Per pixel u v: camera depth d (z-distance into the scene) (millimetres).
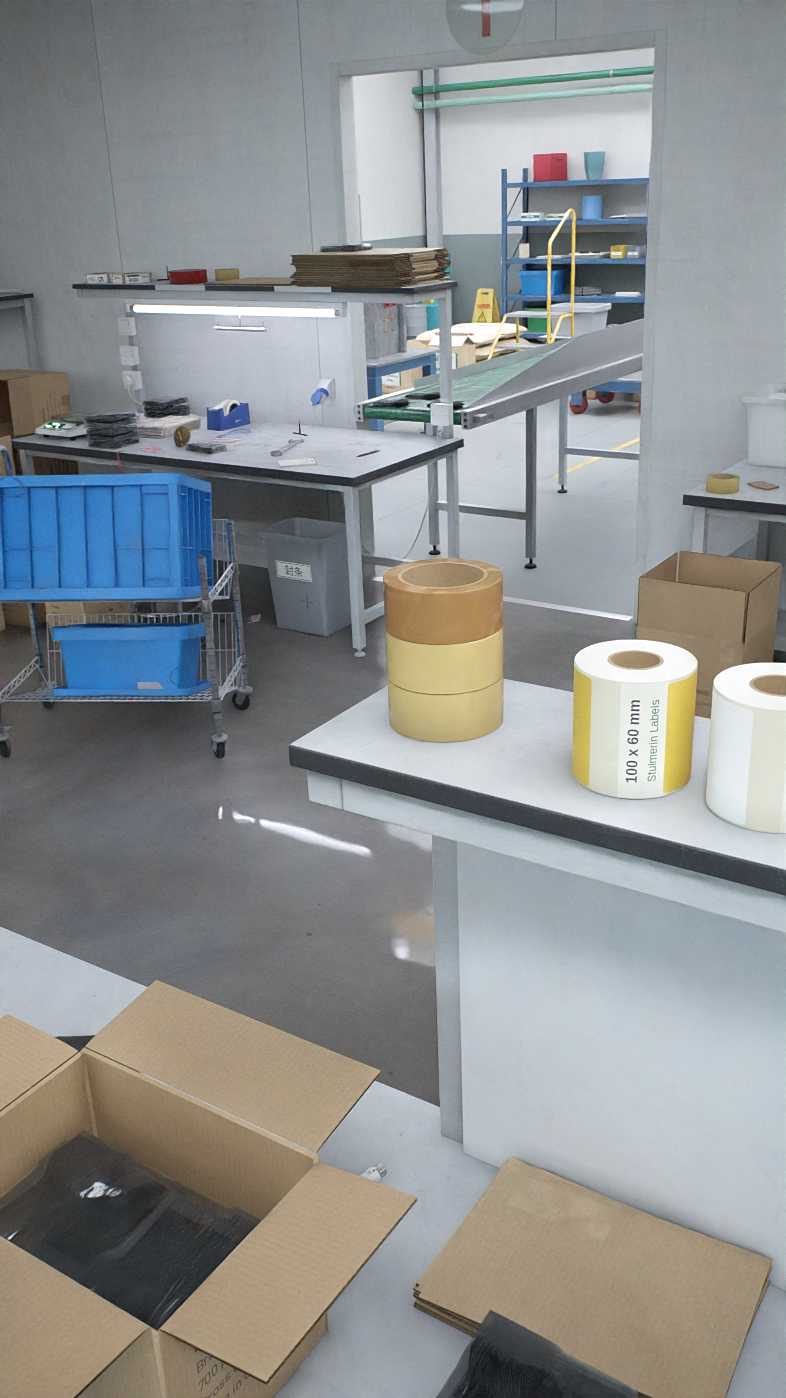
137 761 4193
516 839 1048
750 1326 1243
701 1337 1185
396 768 1086
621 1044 1285
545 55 4681
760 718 923
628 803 1010
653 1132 1303
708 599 3789
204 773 4087
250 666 4991
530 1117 1395
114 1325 999
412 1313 1272
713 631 3818
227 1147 1244
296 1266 1045
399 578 1121
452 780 1061
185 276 5494
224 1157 1253
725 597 3756
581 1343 1184
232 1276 1044
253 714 4532
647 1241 1294
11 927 3264
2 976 1852
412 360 9072
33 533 3971
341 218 5397
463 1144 1473
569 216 13709
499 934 1325
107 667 4241
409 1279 1312
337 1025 2832
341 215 5392
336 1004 2904
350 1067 1260
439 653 1098
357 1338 1247
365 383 5735
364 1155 1482
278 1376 1187
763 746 930
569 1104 1355
